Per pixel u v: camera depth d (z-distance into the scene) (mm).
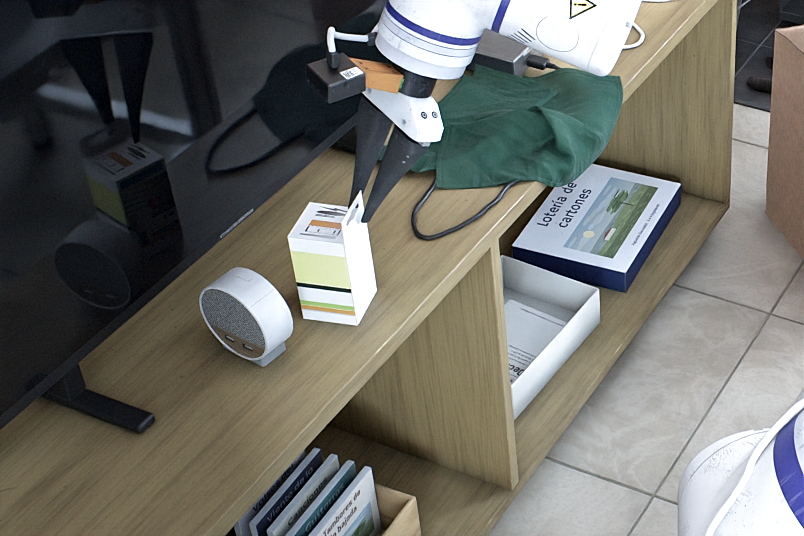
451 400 2049
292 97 1729
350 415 2161
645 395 2390
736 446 1272
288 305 1686
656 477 2255
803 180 2597
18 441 1508
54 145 1404
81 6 1388
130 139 1497
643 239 2502
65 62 1388
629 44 2158
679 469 2269
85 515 1438
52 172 1411
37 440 1510
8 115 1342
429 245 1780
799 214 2646
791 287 2616
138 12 1459
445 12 1489
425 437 2121
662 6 2247
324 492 1926
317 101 1777
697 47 2489
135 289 1566
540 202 2642
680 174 2662
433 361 2015
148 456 1500
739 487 1206
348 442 2174
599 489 2231
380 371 2074
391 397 2098
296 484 1948
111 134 1470
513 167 1907
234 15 1594
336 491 1945
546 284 2405
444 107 2004
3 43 1315
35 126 1376
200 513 1446
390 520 2025
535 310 2407
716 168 2622
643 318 2424
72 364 1508
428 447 2132
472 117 1987
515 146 1931
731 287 2608
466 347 1971
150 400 1561
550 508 2198
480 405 2030
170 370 1597
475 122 1954
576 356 2338
